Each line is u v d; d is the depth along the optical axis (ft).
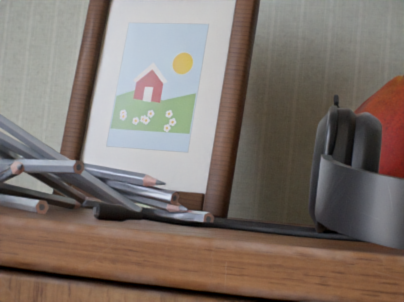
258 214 2.963
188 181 2.559
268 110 2.974
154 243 1.467
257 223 2.078
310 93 2.945
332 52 2.935
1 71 3.203
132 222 1.756
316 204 1.634
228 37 2.616
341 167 1.506
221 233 1.631
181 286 1.459
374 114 2.589
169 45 2.675
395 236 1.417
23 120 3.172
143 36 2.711
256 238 1.556
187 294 1.486
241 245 1.437
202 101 2.599
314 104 2.940
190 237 1.461
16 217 1.536
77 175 1.991
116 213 1.732
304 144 2.941
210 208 2.494
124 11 2.753
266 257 1.424
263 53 2.988
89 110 2.717
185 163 2.574
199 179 2.549
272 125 2.968
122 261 1.478
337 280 1.396
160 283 1.467
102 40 2.756
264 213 2.959
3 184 2.001
